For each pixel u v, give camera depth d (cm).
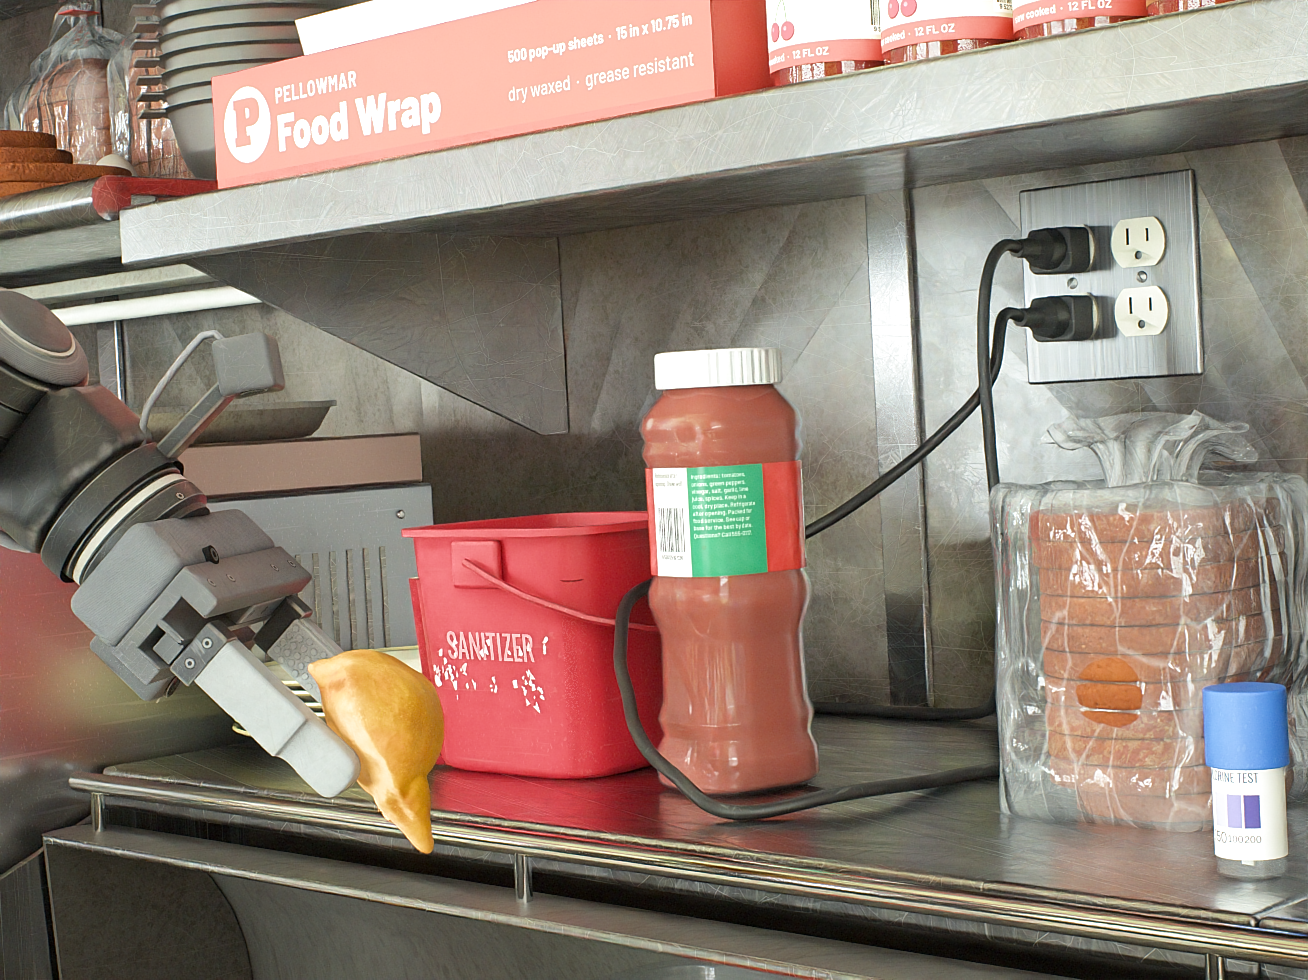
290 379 182.9
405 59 120.4
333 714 89.6
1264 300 122.2
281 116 127.9
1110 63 86.9
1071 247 127.5
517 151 110.4
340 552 147.4
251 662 88.9
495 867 124.1
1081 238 128.2
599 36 110.6
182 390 193.6
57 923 129.6
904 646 140.0
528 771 120.2
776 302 146.4
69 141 180.4
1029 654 134.3
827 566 144.7
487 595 120.5
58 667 132.3
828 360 143.6
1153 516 97.7
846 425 142.9
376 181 118.0
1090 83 87.5
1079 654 99.9
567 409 160.6
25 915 128.9
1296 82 81.6
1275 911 81.2
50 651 131.9
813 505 145.2
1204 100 84.3
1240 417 123.6
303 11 148.6
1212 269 124.3
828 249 143.1
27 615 130.8
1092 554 98.9
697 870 95.1
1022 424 133.6
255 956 138.8
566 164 108.0
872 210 139.7
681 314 152.3
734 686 110.9
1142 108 86.1
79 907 130.6
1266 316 122.2
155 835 126.6
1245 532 100.5
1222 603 98.5
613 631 118.6
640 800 111.6
